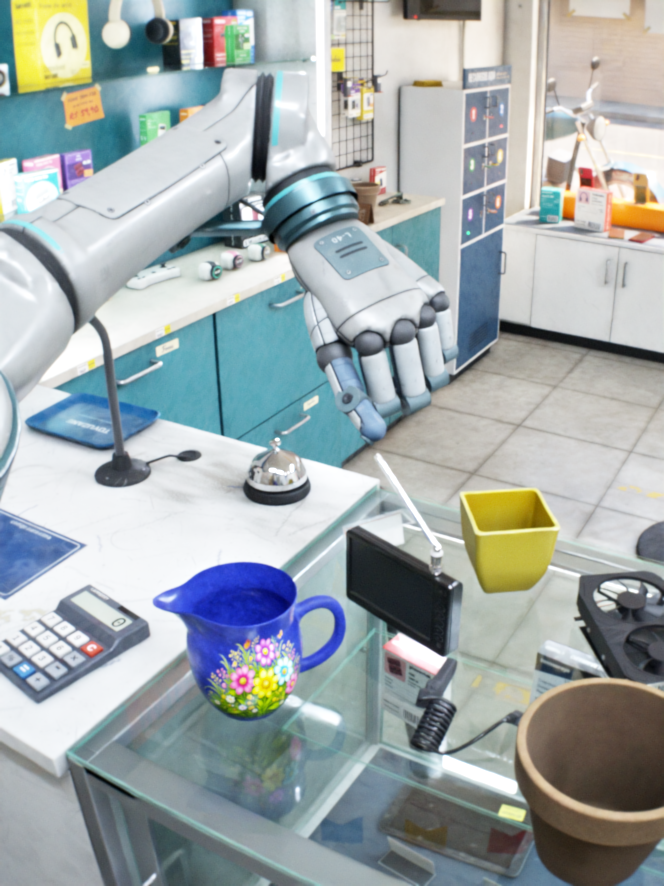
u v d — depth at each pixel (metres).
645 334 3.995
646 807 0.625
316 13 2.297
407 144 3.453
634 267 3.895
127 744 0.772
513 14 4.078
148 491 1.132
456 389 3.787
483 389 3.786
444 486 3.048
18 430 0.366
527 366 4.019
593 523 2.820
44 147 1.982
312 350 2.583
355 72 3.084
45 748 0.729
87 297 0.436
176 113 2.341
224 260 2.350
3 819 0.893
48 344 0.413
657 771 0.620
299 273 0.562
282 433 2.495
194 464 1.197
